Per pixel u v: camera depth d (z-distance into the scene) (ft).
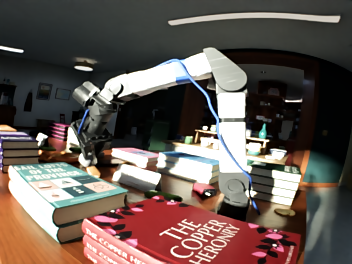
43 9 7.239
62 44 13.885
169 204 1.061
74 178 1.310
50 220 0.831
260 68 15.399
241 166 1.377
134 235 0.700
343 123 10.534
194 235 0.755
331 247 3.887
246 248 0.665
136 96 1.682
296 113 25.820
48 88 21.575
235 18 8.124
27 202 1.027
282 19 7.097
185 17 8.790
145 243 0.654
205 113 27.332
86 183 1.260
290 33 8.278
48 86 21.508
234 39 10.702
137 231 0.734
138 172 2.060
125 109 23.875
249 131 7.408
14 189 1.159
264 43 10.399
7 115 12.419
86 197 1.040
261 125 19.827
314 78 10.403
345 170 11.039
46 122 22.347
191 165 2.522
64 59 18.924
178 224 0.841
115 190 1.227
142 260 0.574
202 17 8.331
